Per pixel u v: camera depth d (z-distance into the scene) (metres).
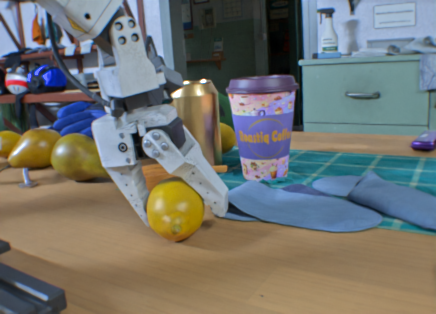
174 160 0.311
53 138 0.617
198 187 0.326
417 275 0.253
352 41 2.097
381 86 1.674
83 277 0.284
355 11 2.054
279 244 0.314
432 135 0.591
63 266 0.302
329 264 0.278
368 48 1.860
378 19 2.002
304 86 1.855
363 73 1.702
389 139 0.650
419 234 0.310
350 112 1.769
